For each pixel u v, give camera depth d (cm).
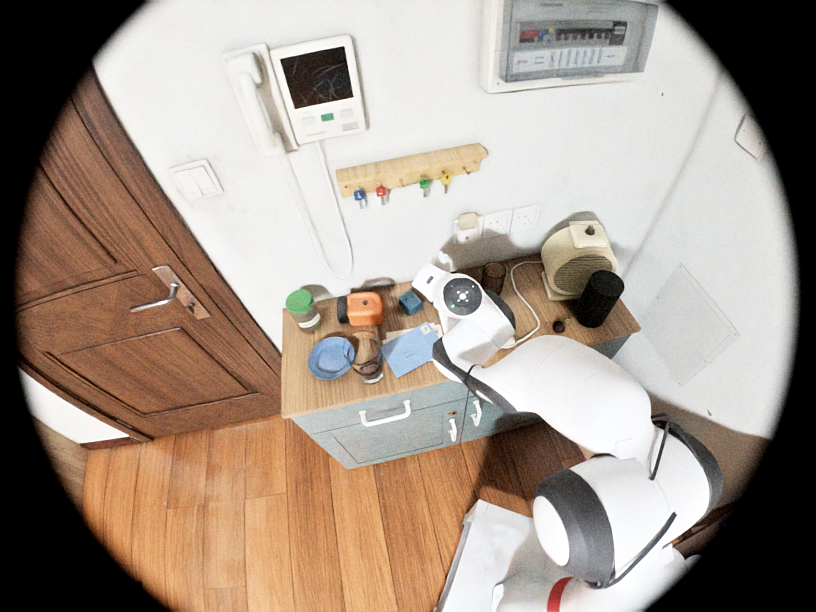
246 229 82.8
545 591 44.7
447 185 81.2
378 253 98.4
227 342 115.4
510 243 106.9
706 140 84.5
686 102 78.1
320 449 156.6
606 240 84.0
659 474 30.0
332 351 95.9
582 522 28.0
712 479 29.6
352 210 85.2
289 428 163.9
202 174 68.2
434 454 151.3
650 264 119.6
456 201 89.9
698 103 78.7
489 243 104.9
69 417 133.3
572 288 98.4
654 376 128.3
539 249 112.1
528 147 81.5
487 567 77.0
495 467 145.5
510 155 82.3
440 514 136.0
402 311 103.1
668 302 114.0
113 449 161.0
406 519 135.8
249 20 50.8
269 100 60.5
